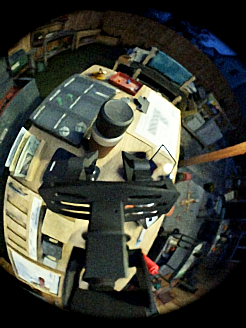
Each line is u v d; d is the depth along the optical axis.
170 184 0.102
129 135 0.490
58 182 0.095
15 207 0.238
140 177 0.110
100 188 0.080
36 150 0.305
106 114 0.168
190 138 2.055
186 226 1.620
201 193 1.924
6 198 0.223
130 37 1.762
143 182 0.105
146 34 1.432
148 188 0.085
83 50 1.594
